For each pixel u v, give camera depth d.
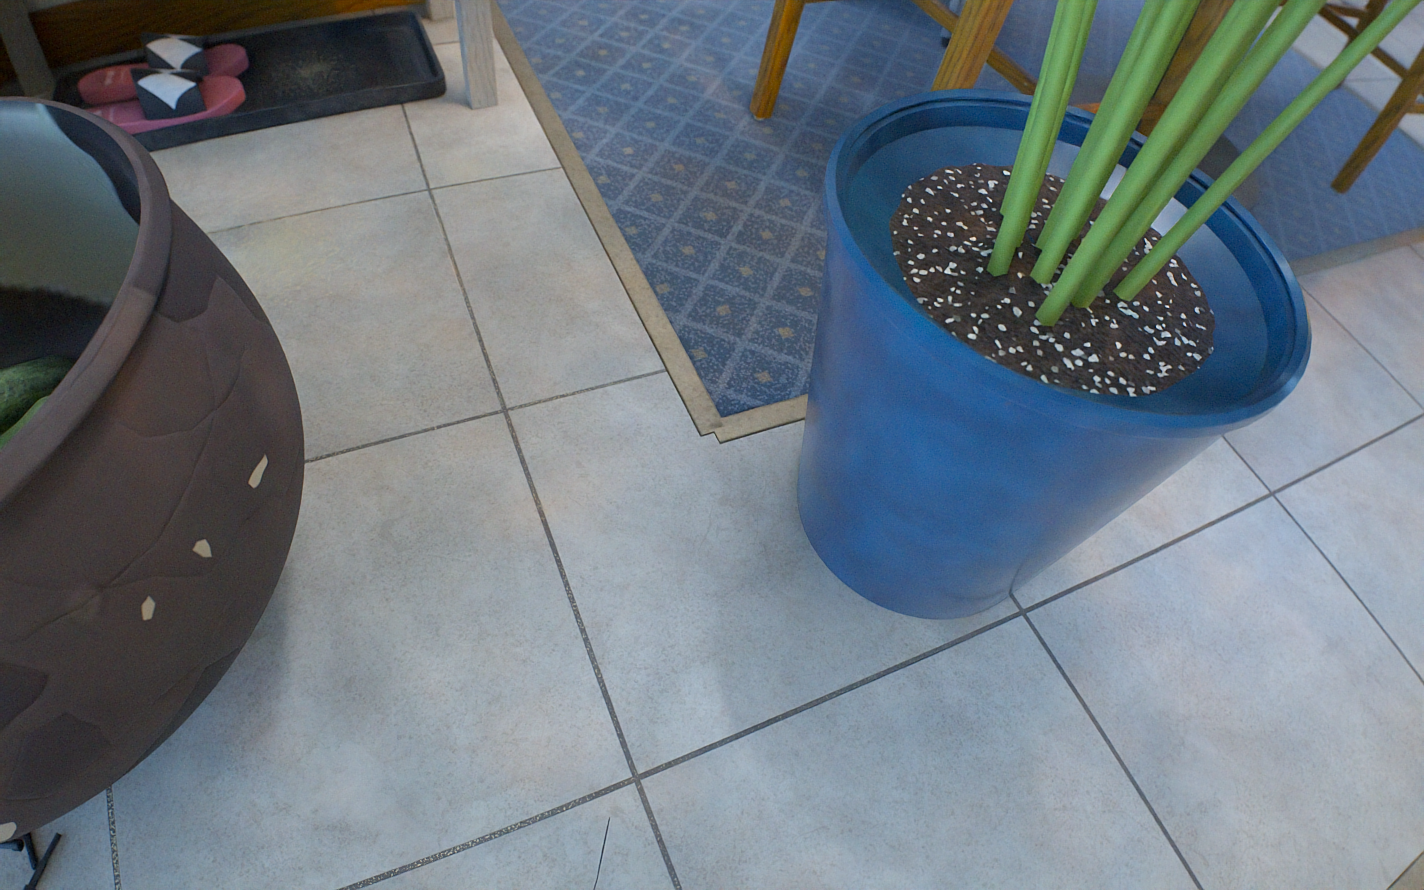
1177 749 0.687
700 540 0.759
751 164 1.144
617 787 0.616
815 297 0.988
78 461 0.348
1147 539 0.825
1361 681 0.748
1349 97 1.669
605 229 1.013
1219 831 0.644
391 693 0.637
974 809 0.637
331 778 0.591
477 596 0.697
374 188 1.016
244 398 0.464
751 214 1.073
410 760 0.608
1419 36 2.147
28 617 0.335
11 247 0.594
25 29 1.000
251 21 1.234
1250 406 0.435
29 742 0.352
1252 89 0.372
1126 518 0.838
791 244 1.045
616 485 0.785
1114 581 0.788
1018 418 0.452
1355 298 1.159
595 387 0.857
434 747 0.616
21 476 0.315
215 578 0.435
